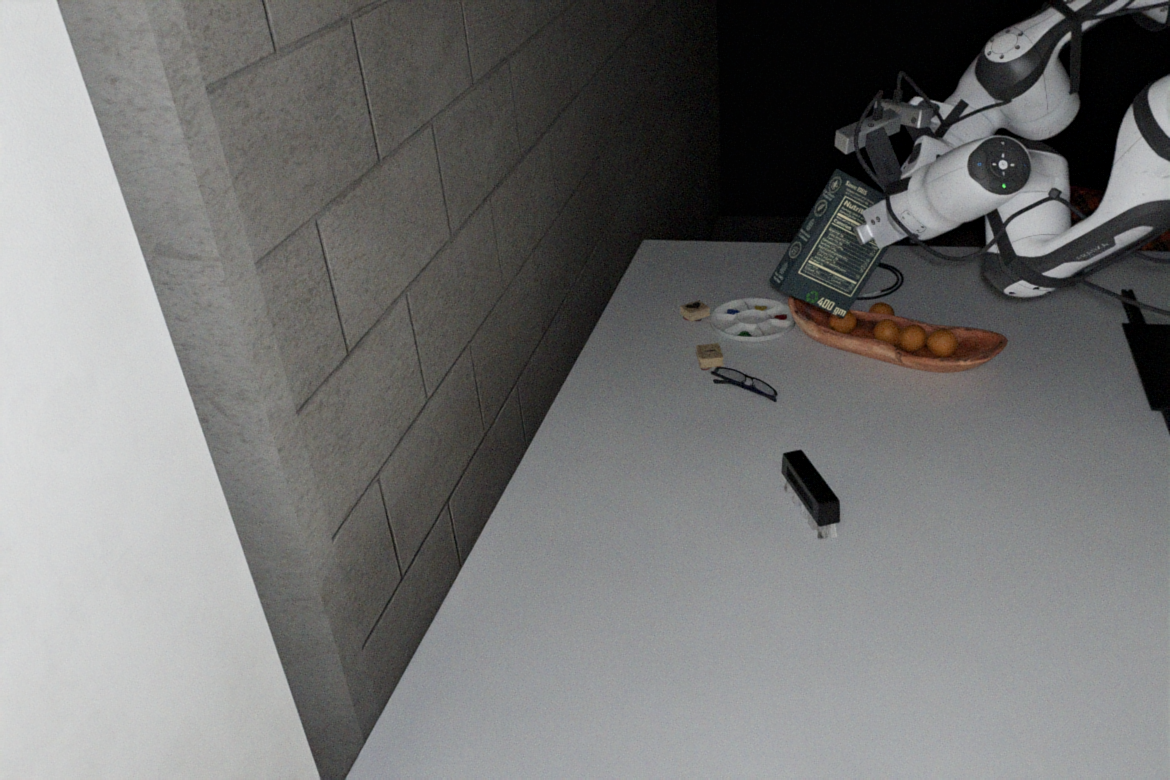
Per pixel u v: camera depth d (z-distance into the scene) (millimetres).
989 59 1395
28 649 481
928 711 1191
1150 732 1139
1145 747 1123
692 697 1240
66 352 496
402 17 1521
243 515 1320
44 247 479
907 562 1410
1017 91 1393
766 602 1368
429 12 1613
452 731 1228
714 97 4658
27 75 465
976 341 1840
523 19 2050
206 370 1206
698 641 1318
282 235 1234
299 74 1254
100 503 523
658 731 1201
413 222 1593
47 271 482
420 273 1628
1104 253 1142
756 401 1798
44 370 483
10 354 463
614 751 1182
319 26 1294
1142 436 1610
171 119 1040
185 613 595
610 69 2760
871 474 1588
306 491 1318
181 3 1033
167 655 581
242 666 655
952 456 1609
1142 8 1303
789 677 1253
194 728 609
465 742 1212
